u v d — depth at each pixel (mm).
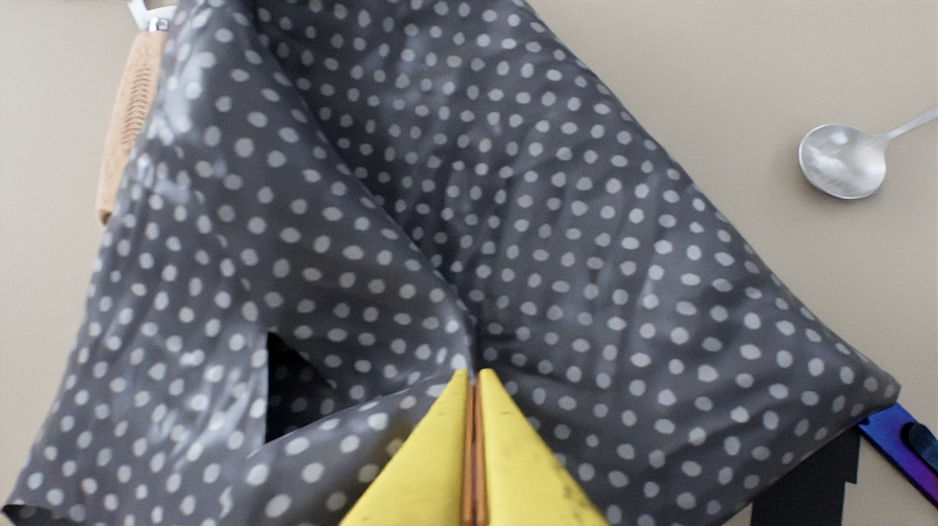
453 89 207
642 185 184
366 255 161
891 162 230
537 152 196
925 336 209
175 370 163
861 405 164
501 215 199
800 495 193
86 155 238
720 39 249
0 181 235
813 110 238
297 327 165
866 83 241
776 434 158
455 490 90
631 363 172
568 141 192
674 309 170
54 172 236
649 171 186
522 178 197
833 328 210
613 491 162
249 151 152
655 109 239
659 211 180
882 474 195
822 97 240
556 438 173
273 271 158
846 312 212
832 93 240
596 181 188
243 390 154
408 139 213
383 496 87
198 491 144
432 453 101
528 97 197
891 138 225
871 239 221
